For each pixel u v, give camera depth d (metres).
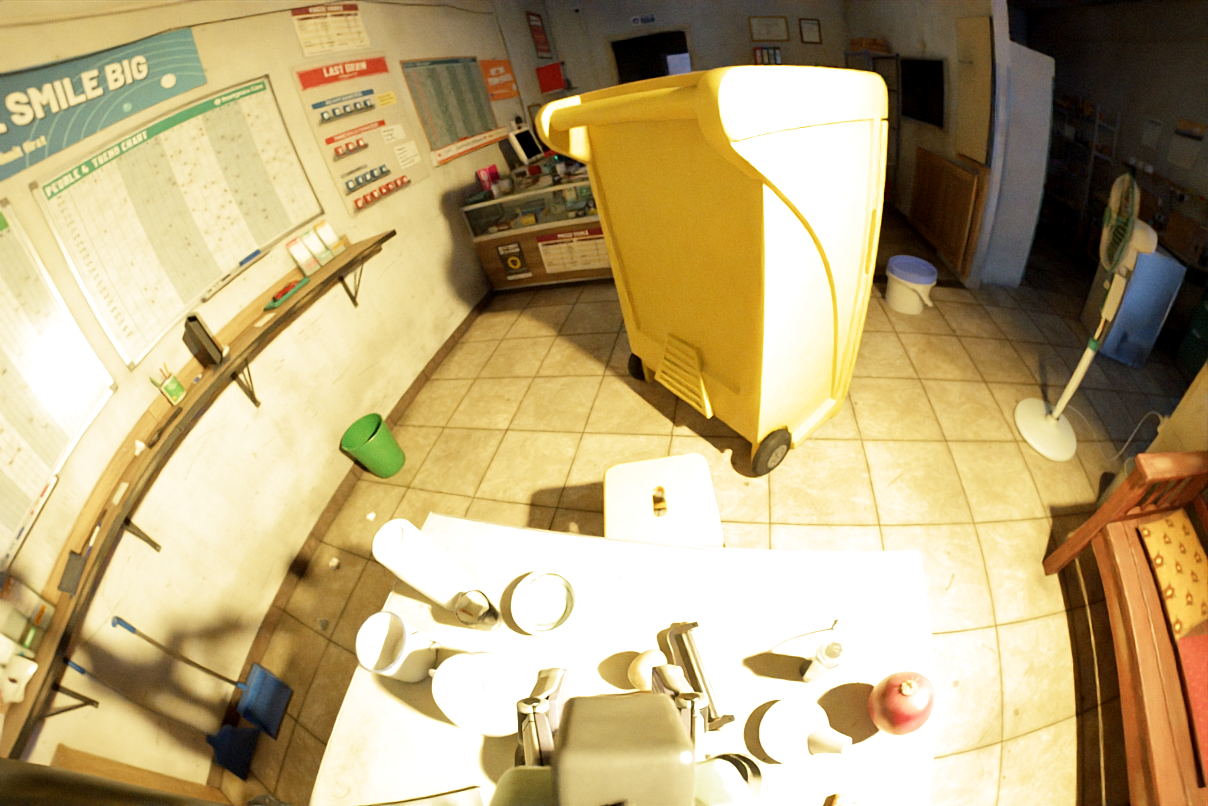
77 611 0.304
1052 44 1.222
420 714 0.415
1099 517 0.593
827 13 2.658
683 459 1.012
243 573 1.176
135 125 0.452
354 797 0.316
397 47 1.627
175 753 0.531
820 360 1.259
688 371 1.430
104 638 0.455
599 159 1.154
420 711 0.419
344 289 1.721
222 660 0.963
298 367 1.506
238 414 1.216
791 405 1.302
